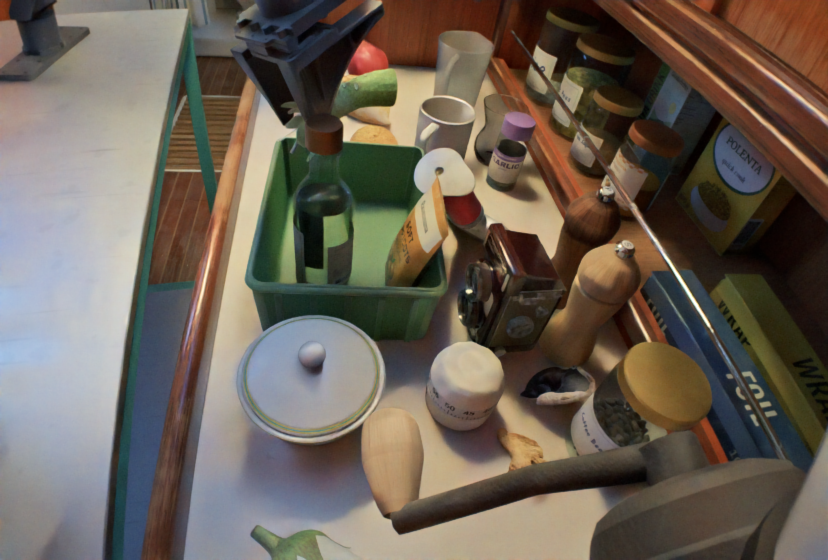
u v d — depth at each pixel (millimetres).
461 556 351
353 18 373
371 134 666
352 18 373
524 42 911
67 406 350
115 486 328
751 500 94
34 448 324
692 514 97
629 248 388
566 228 478
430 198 448
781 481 97
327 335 387
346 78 743
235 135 617
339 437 343
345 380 361
